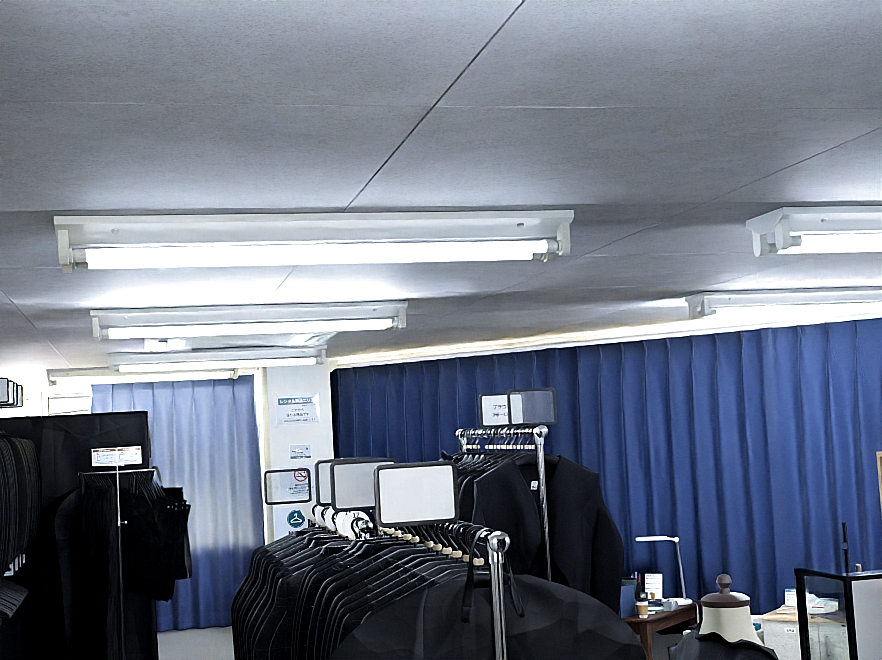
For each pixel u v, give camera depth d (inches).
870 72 82.40
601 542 154.61
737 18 69.51
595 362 319.36
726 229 148.88
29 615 321.32
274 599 144.25
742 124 95.08
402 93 80.98
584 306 238.74
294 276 170.30
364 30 67.93
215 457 367.37
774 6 67.83
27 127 84.53
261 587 159.20
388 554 119.51
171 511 311.70
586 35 70.98
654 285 207.65
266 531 367.85
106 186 104.91
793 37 73.67
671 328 304.06
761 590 289.91
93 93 77.25
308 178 106.04
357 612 98.68
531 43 71.89
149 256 119.44
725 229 148.83
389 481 98.70
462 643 90.70
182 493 313.44
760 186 121.69
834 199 131.77
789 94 86.88
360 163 101.26
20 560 296.37
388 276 175.95
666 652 307.50
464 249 126.79
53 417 326.14
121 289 174.20
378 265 163.76
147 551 312.68
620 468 314.81
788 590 283.53
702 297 223.01
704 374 302.22
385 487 98.59
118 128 86.03
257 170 101.80
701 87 83.67
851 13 69.84
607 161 105.85
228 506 368.83
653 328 306.84
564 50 73.60
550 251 129.27
